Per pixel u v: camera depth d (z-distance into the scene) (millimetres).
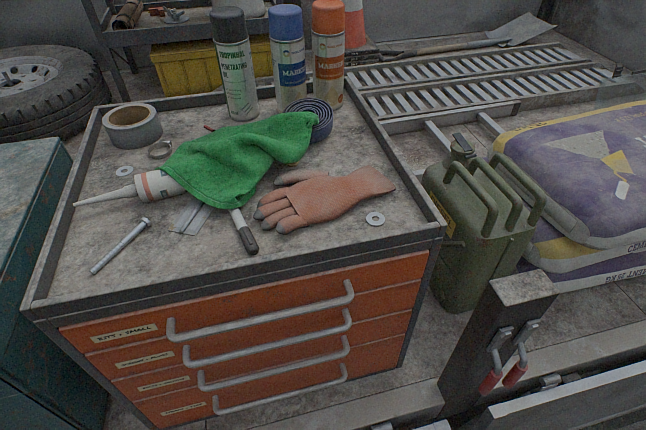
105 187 657
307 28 2183
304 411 835
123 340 542
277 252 551
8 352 554
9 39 1868
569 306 1019
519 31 2320
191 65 1778
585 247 899
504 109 1678
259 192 645
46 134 1505
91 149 725
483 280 898
